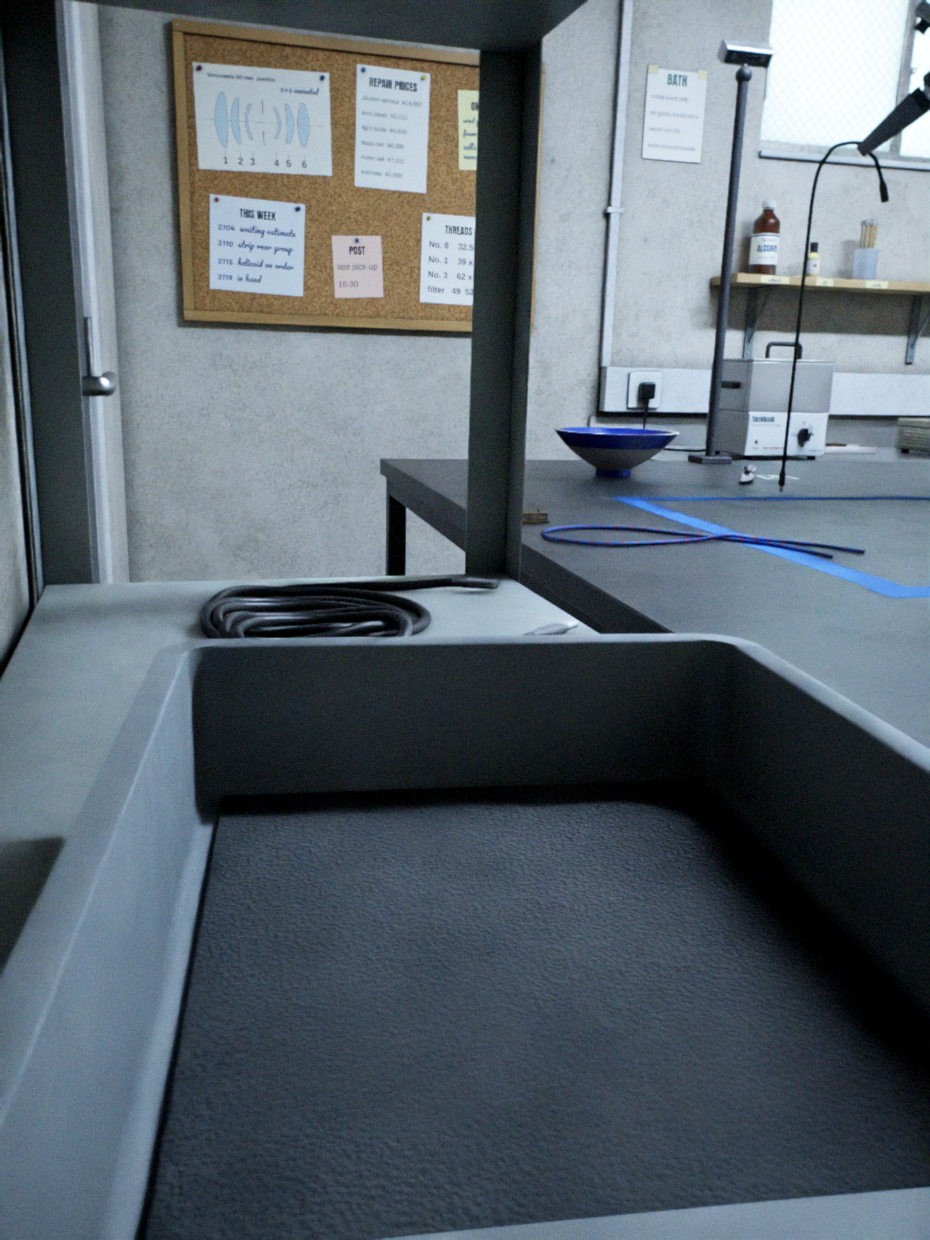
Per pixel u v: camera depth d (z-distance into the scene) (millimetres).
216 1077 210
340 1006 234
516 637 364
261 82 2210
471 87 2326
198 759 341
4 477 575
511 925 270
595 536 1052
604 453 1586
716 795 361
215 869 295
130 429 2314
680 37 2436
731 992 244
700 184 2531
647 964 254
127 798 224
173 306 2278
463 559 2595
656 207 2515
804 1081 214
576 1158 191
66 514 676
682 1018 233
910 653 641
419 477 1550
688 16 2429
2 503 564
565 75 2386
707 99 2487
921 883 252
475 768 364
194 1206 179
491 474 747
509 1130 198
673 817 337
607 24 2385
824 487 1566
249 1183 184
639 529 1092
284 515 2450
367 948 257
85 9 1645
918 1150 197
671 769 374
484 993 240
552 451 2591
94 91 1798
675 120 2474
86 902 181
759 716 341
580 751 369
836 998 243
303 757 354
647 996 241
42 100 619
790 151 2670
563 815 336
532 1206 180
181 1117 199
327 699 351
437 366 2464
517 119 694
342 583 683
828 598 791
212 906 275
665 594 789
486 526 755
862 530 1143
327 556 2501
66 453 668
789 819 317
